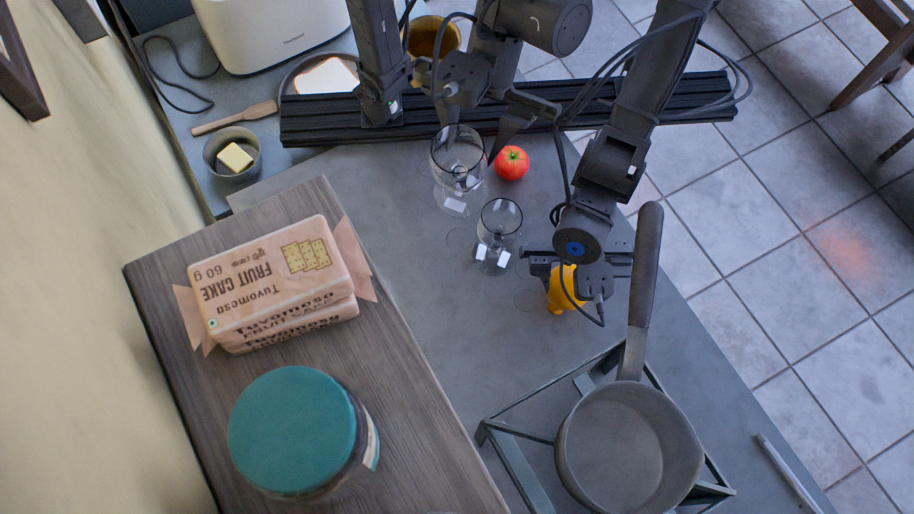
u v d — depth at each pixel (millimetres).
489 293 1036
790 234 1994
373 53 928
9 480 230
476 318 1021
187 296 441
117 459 325
